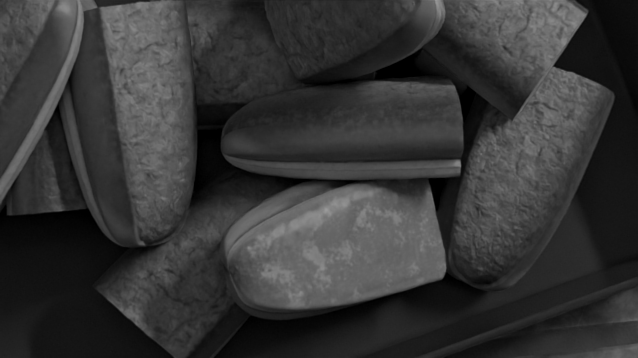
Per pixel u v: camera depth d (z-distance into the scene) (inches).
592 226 31.42
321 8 27.75
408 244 29.33
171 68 28.69
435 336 30.08
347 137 28.21
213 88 30.19
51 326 30.82
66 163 28.76
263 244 27.67
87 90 27.91
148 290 29.23
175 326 29.14
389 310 31.00
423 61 32.07
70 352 30.72
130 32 28.12
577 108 30.02
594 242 31.35
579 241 31.35
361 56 27.55
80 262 31.09
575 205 31.50
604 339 31.22
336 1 27.25
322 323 30.92
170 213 28.68
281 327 30.89
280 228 27.88
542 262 31.25
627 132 31.83
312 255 28.09
